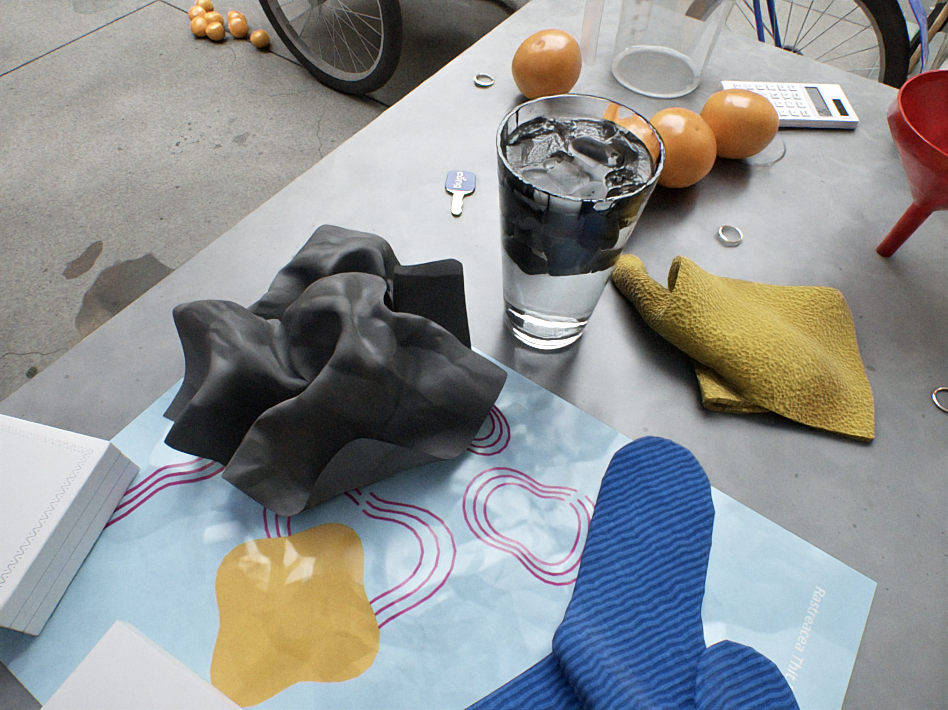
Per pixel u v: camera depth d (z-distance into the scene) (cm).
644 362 41.3
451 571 33.1
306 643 30.8
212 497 34.9
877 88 61.0
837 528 35.3
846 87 60.9
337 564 33.1
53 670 29.8
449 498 35.4
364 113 194.2
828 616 32.5
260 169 177.4
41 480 31.2
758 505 35.9
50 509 30.4
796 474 37.1
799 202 51.0
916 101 42.3
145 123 187.5
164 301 42.8
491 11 232.8
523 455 37.1
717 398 38.2
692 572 33.1
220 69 205.0
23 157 176.8
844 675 30.9
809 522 35.4
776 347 38.5
